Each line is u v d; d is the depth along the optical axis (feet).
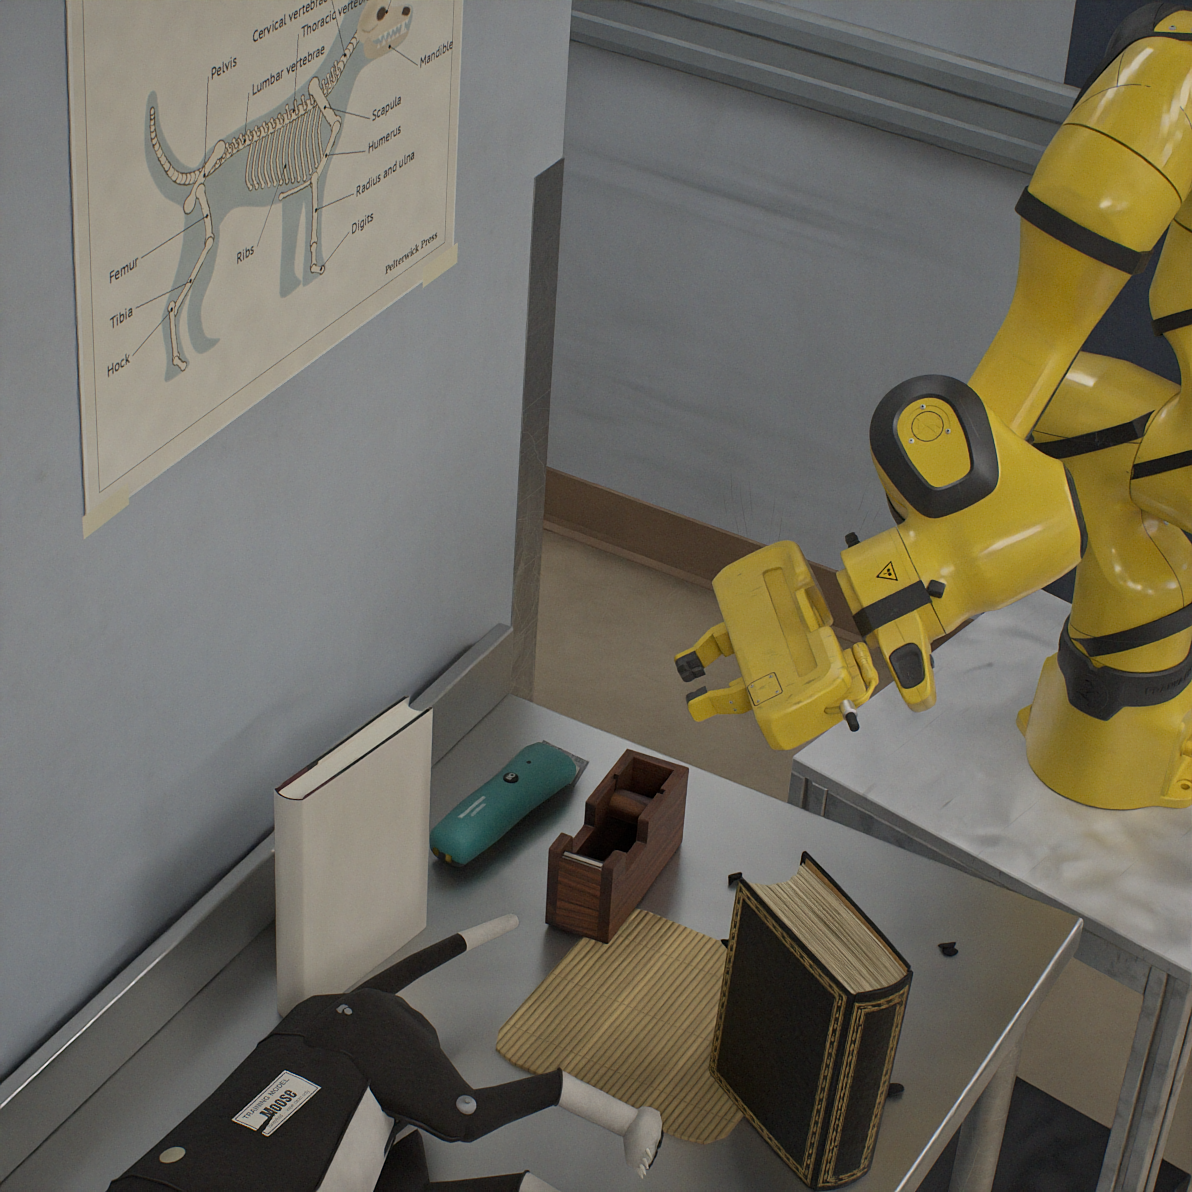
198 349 6.373
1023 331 7.224
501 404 7.862
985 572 6.764
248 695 7.132
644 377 13.324
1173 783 8.371
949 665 8.854
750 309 12.835
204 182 6.163
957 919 7.519
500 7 7.094
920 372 12.534
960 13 11.573
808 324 12.714
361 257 6.886
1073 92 11.436
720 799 7.881
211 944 7.096
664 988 7.223
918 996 7.264
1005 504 6.772
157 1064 6.903
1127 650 8.051
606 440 13.623
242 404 6.623
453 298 7.401
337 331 6.904
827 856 7.705
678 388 13.255
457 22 6.910
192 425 6.458
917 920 7.508
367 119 6.689
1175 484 7.673
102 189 5.831
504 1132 6.789
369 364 7.120
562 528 14.004
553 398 13.663
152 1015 6.940
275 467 6.875
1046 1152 9.588
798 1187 6.691
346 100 6.575
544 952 7.327
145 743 6.757
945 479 6.781
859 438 12.870
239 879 7.139
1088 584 8.045
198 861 7.183
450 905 7.455
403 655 7.840
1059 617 9.103
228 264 6.364
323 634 7.382
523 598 8.412
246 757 7.230
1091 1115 10.907
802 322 12.725
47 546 6.109
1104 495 7.880
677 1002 7.183
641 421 13.460
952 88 11.682
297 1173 6.114
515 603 8.373
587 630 13.368
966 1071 7.045
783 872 7.640
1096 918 7.903
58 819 6.515
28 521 6.013
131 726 6.673
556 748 7.947
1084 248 6.903
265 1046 6.487
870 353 12.620
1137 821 8.268
